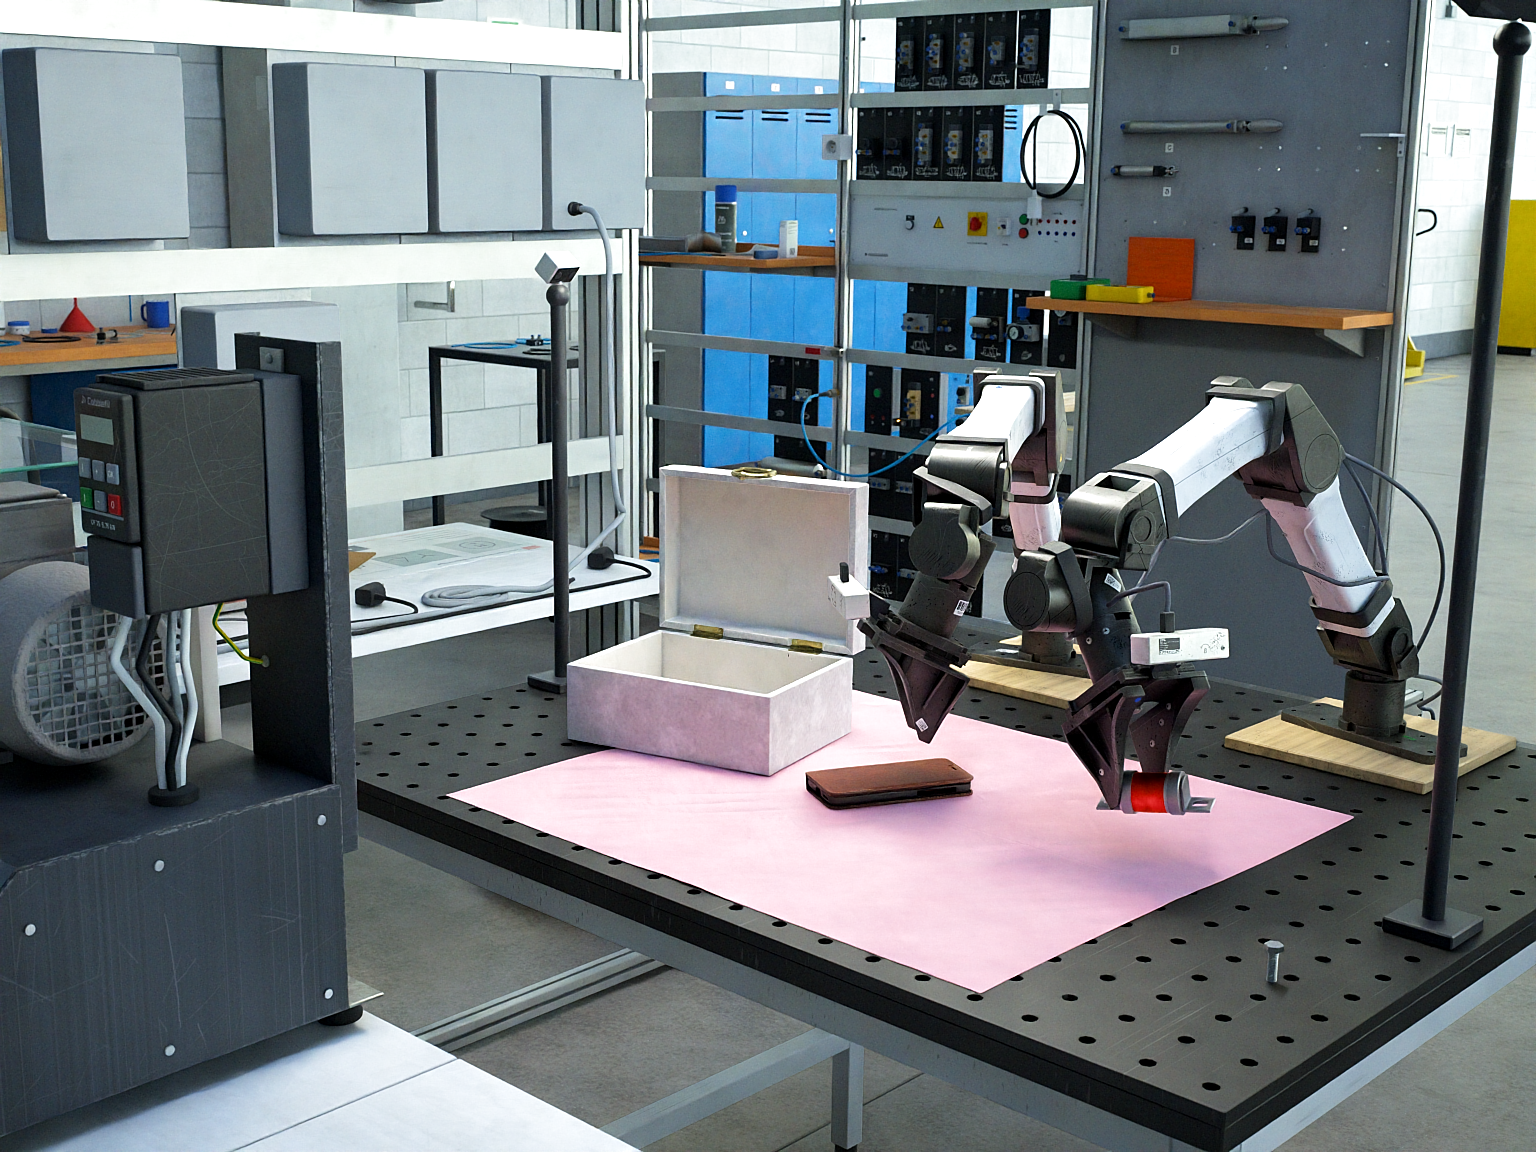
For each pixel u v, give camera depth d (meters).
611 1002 3.371
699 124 8.371
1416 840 1.782
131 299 7.046
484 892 3.875
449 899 3.836
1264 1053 1.348
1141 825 1.813
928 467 1.848
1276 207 4.575
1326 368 4.548
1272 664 4.761
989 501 1.840
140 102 2.571
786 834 1.776
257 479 1.430
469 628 2.999
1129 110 4.808
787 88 8.700
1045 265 5.058
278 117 2.812
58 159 2.500
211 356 2.719
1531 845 1.772
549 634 6.013
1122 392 4.943
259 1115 1.418
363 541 3.574
